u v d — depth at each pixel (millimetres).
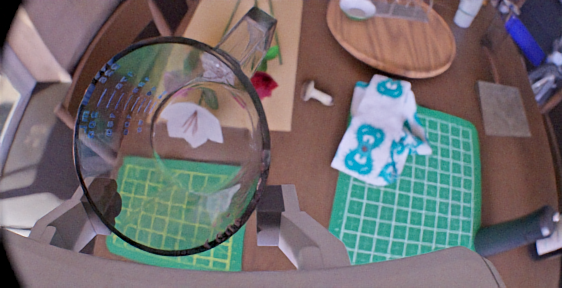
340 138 470
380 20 564
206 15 606
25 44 1085
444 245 388
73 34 1382
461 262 65
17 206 1060
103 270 52
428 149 453
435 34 558
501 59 589
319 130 475
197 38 570
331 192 430
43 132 1302
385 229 402
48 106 1394
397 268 65
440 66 513
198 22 595
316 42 566
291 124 479
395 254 385
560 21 718
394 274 63
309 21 596
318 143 465
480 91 529
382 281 61
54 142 1273
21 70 1287
